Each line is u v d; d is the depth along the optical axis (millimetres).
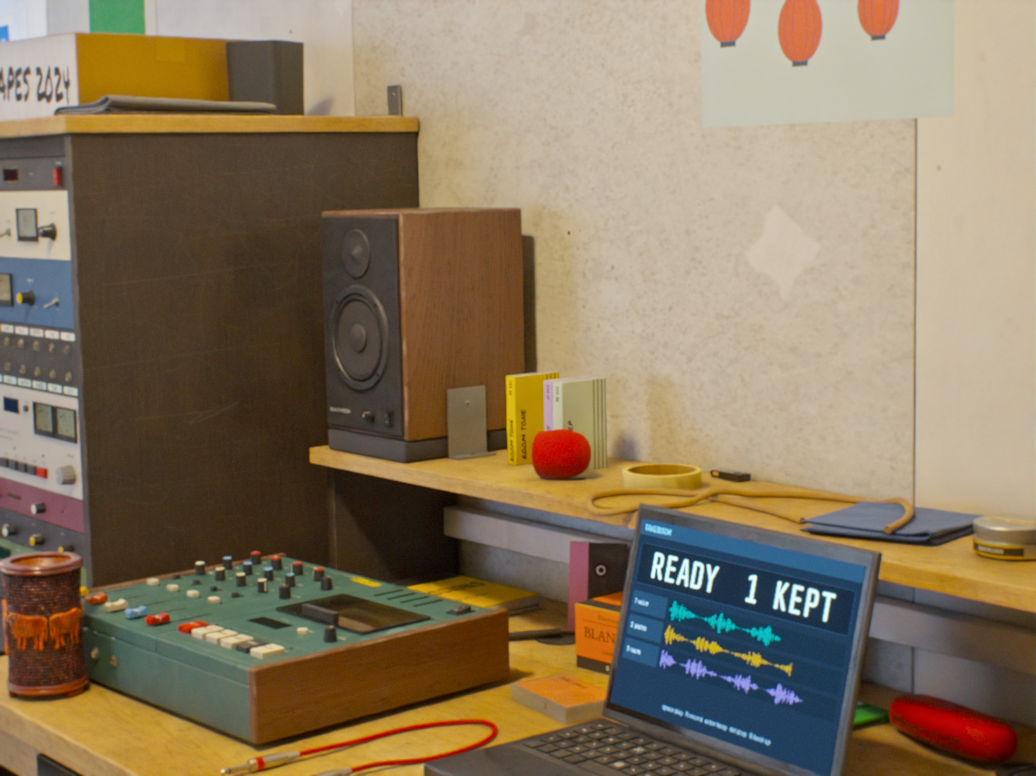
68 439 2349
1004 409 1815
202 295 2350
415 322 2236
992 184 1801
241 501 2412
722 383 2122
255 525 2428
